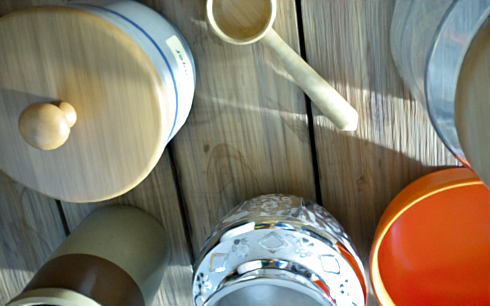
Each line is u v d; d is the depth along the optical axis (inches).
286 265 11.88
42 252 17.03
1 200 16.49
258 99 14.13
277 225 12.12
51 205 16.32
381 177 14.50
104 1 11.83
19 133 11.01
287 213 12.52
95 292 12.26
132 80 10.26
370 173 14.50
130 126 10.62
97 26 9.98
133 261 13.76
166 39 12.03
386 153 14.22
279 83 13.89
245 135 14.58
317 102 13.27
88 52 10.15
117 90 10.35
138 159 10.90
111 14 11.08
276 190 15.09
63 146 10.98
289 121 14.25
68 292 11.83
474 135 7.26
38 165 11.24
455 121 7.56
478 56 6.93
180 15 13.58
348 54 13.37
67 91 10.50
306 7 13.08
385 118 13.86
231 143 14.73
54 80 10.45
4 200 16.47
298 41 13.43
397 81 13.46
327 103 13.19
